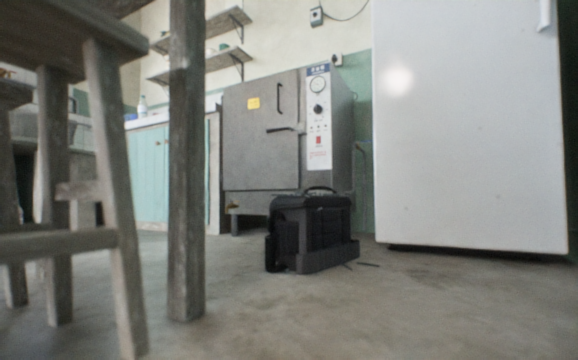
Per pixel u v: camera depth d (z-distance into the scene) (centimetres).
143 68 275.3
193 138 48.5
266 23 206.0
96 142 36.1
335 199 90.3
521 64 84.9
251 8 213.1
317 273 73.9
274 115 136.9
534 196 82.6
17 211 55.5
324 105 127.1
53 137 43.1
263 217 202.4
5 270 53.8
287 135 133.0
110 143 35.5
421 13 98.8
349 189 152.9
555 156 80.6
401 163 100.5
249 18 208.1
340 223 90.8
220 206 163.7
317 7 181.6
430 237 95.4
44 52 38.4
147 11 274.8
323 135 126.9
